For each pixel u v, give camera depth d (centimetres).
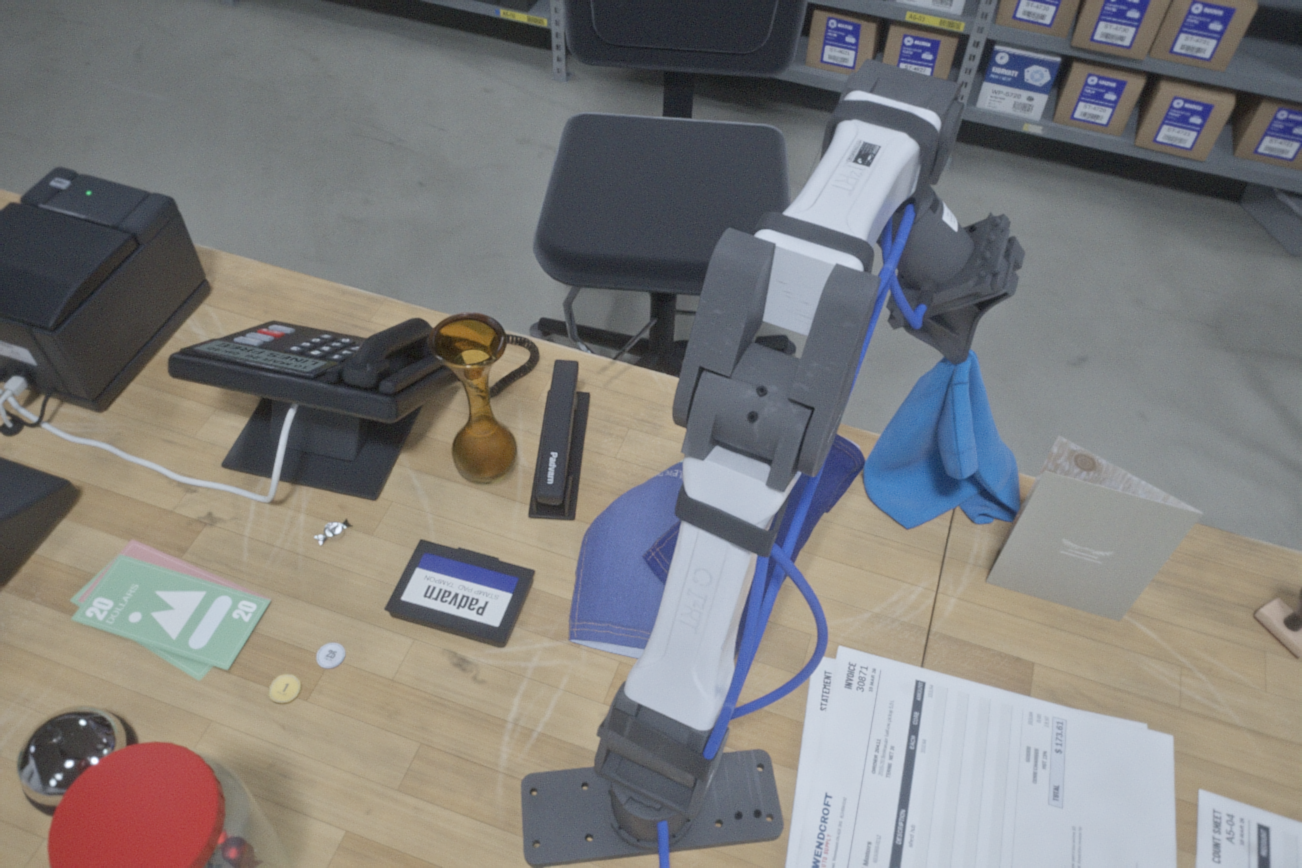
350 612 92.0
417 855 79.3
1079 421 234.6
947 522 99.9
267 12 331.9
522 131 296.4
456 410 106.9
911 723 86.3
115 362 104.6
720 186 191.0
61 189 106.9
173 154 285.2
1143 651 91.9
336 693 87.2
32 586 92.7
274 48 319.1
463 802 81.9
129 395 106.8
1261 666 91.3
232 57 315.4
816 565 96.5
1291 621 91.3
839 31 275.8
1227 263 269.7
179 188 276.2
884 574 96.1
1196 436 232.8
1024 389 240.2
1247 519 219.0
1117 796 82.9
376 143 290.9
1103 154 297.6
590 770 82.7
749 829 80.2
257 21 328.4
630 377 110.4
